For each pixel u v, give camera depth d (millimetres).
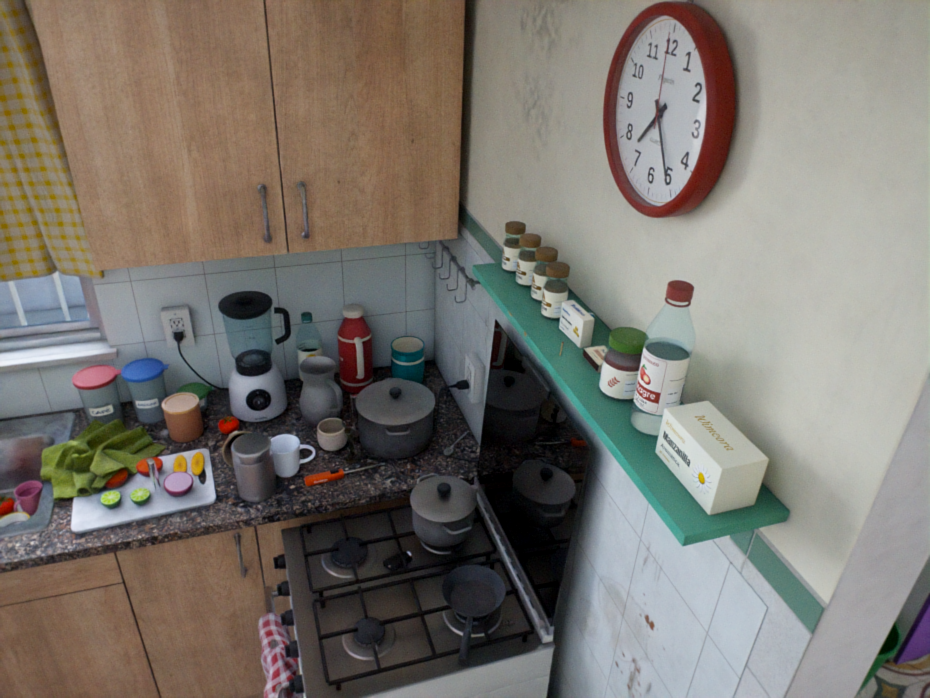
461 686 1539
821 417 799
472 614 1580
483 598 1619
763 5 800
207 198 1677
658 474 913
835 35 712
